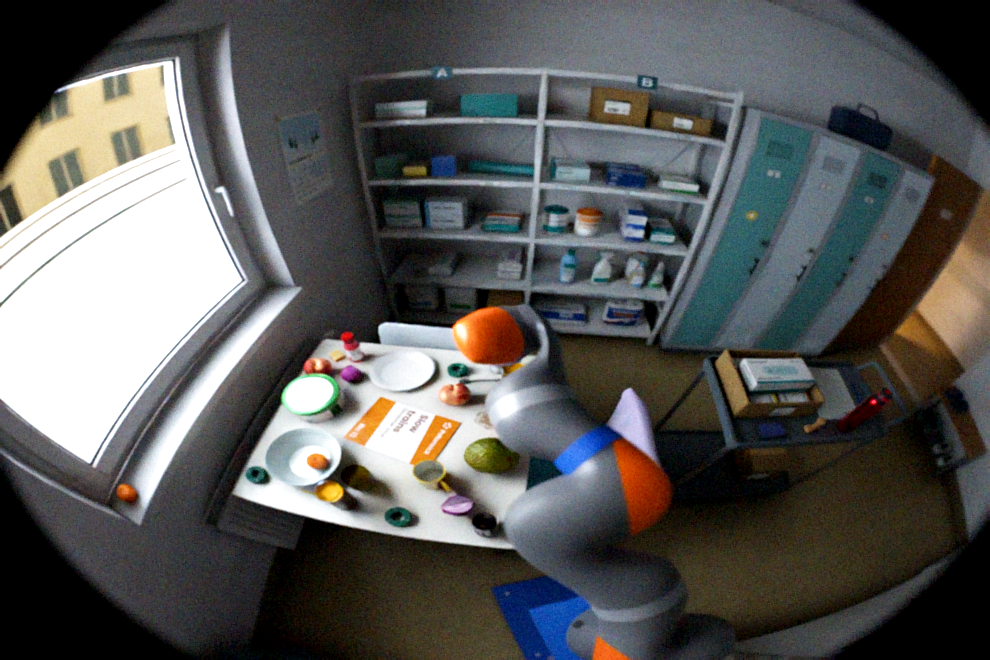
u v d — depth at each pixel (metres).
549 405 0.516
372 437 1.052
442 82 1.548
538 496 0.432
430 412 1.146
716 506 1.479
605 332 2.363
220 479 0.943
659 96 1.503
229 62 0.649
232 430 1.043
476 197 2.109
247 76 0.754
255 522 0.965
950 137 1.055
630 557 0.407
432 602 1.106
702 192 1.798
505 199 2.105
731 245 1.659
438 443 1.049
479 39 1.336
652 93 1.496
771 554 1.206
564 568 0.377
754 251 1.664
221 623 0.620
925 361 2.262
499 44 1.357
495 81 1.534
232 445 1.034
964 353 2.043
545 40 1.321
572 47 1.341
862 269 1.618
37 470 0.333
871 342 2.378
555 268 2.308
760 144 1.228
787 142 1.187
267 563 1.061
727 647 0.290
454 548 1.339
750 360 1.087
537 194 1.661
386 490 0.913
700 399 2.050
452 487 0.935
